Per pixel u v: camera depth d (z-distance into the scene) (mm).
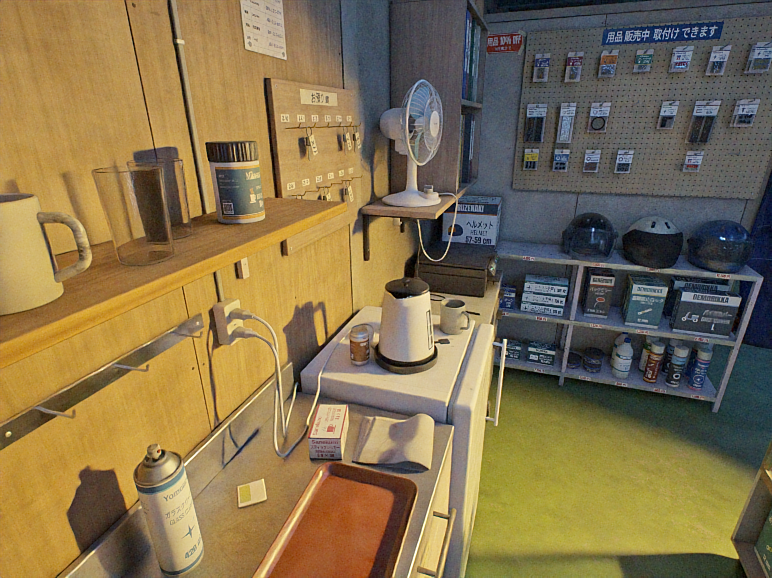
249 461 896
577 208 2415
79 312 368
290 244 1025
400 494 810
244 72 826
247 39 819
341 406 972
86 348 586
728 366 2167
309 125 1044
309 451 893
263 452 921
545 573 1469
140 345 667
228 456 890
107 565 640
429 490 823
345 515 767
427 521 779
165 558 652
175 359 742
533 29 2184
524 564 1499
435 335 1314
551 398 2393
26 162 492
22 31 473
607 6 2049
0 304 355
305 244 1093
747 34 1909
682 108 2080
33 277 368
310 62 1047
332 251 1287
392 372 1121
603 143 2242
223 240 586
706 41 1963
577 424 2187
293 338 1125
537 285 2383
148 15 618
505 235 2602
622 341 2453
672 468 1908
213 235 613
